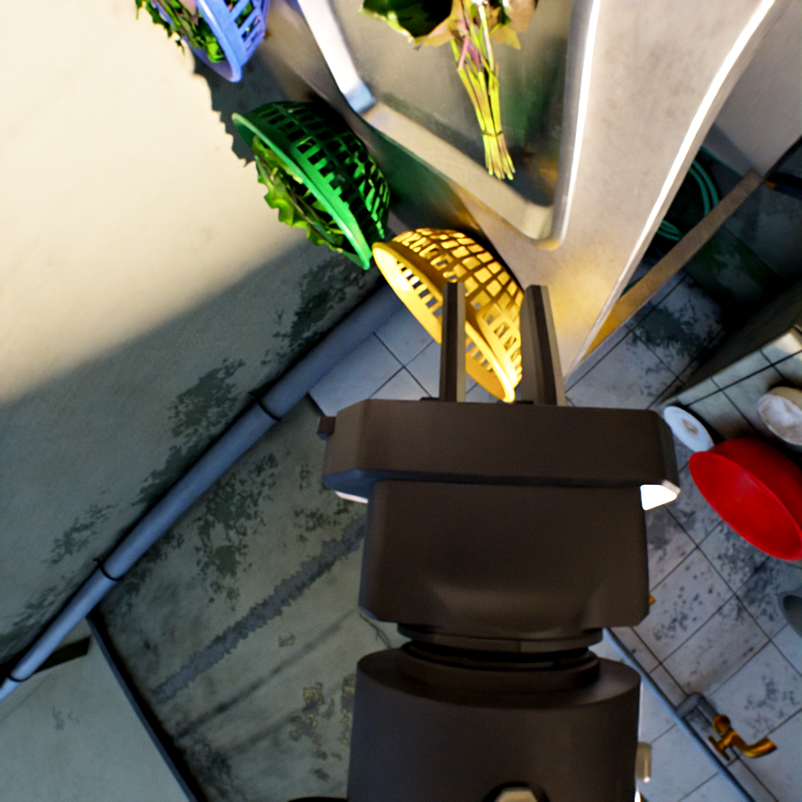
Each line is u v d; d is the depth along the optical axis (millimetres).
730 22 92
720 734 880
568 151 175
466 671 92
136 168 501
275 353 1132
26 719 1776
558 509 109
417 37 138
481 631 93
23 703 1799
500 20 118
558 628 92
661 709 938
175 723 1278
